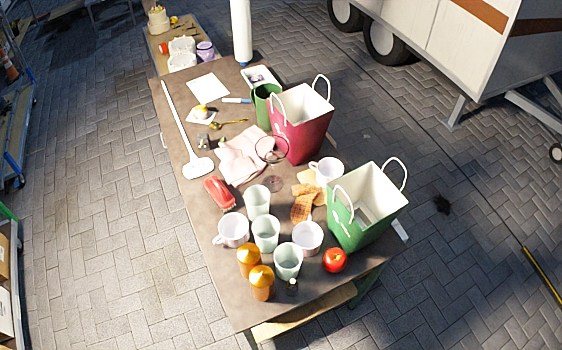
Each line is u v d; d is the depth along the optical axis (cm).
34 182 218.6
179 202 212.2
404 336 160.9
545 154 247.9
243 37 154.7
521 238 195.7
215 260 104.4
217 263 103.8
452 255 190.2
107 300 168.1
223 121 144.1
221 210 116.2
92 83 296.7
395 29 264.7
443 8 208.0
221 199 114.3
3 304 131.4
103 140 246.7
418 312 168.6
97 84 295.3
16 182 203.6
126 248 189.9
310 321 167.4
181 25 295.8
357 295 153.3
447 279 180.4
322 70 305.3
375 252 106.9
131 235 195.6
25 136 226.6
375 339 160.2
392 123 262.4
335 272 99.0
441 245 194.8
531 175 232.0
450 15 205.0
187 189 121.5
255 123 143.5
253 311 94.4
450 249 192.8
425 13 226.6
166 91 156.9
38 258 180.3
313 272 102.6
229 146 133.0
